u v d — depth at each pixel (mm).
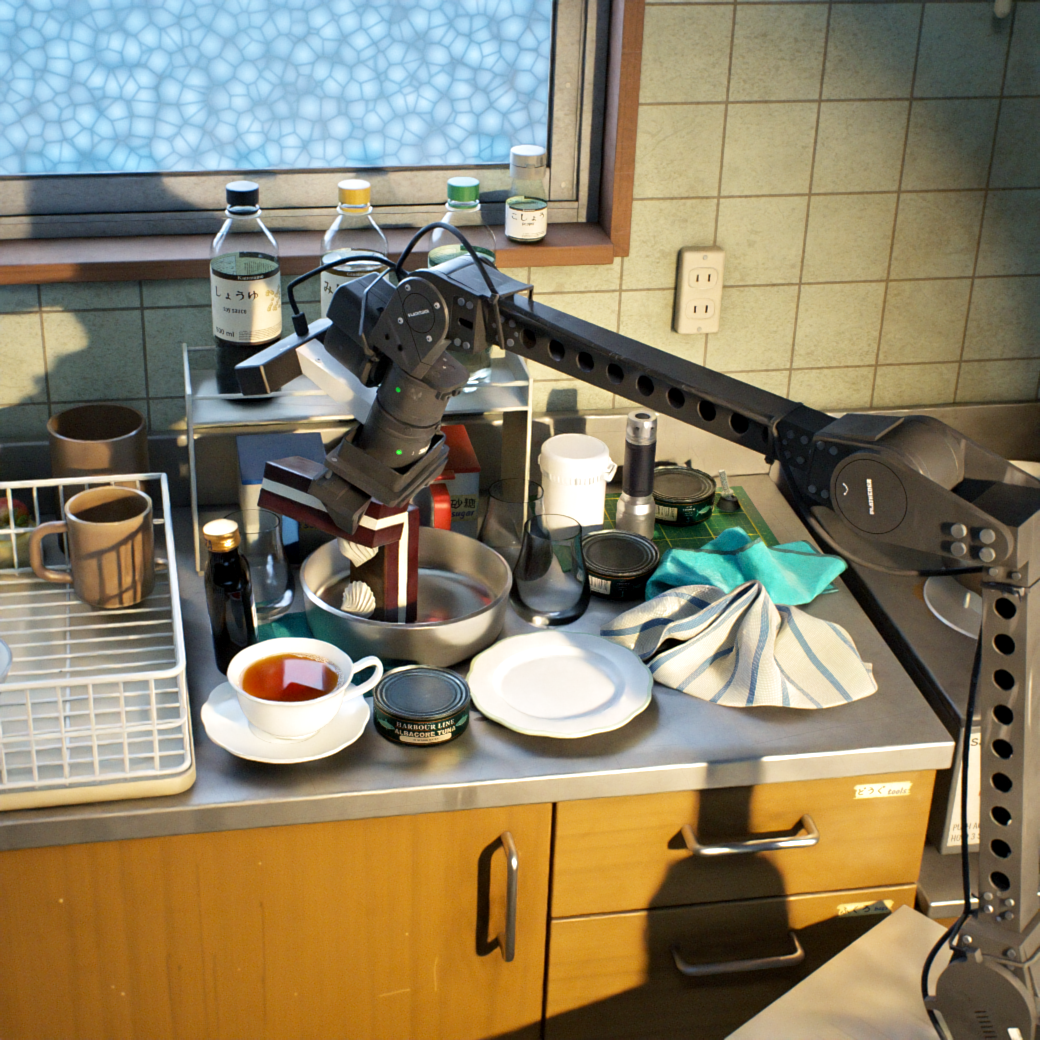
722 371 2065
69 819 1514
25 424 1941
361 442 1568
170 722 1596
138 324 1914
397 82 1924
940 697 1729
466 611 1806
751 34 1894
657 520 1989
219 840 1563
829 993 1591
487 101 1951
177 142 1910
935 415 2127
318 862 1592
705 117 1926
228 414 1809
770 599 1751
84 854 1544
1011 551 1222
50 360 1914
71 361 1919
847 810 1675
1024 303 2096
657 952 1711
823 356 2080
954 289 2072
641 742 1632
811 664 1741
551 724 1626
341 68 1907
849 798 1669
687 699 1696
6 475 1943
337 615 1695
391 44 1905
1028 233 2057
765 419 1316
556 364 1424
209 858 1569
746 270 2014
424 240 1938
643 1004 1737
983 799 1328
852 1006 1578
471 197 1791
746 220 1987
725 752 1623
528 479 1887
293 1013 1663
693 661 1740
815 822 1675
